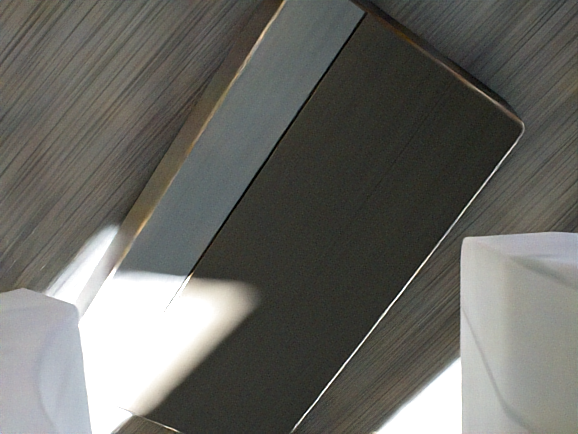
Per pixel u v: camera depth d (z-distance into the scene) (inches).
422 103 7.61
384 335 9.33
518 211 8.91
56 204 7.78
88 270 8.18
